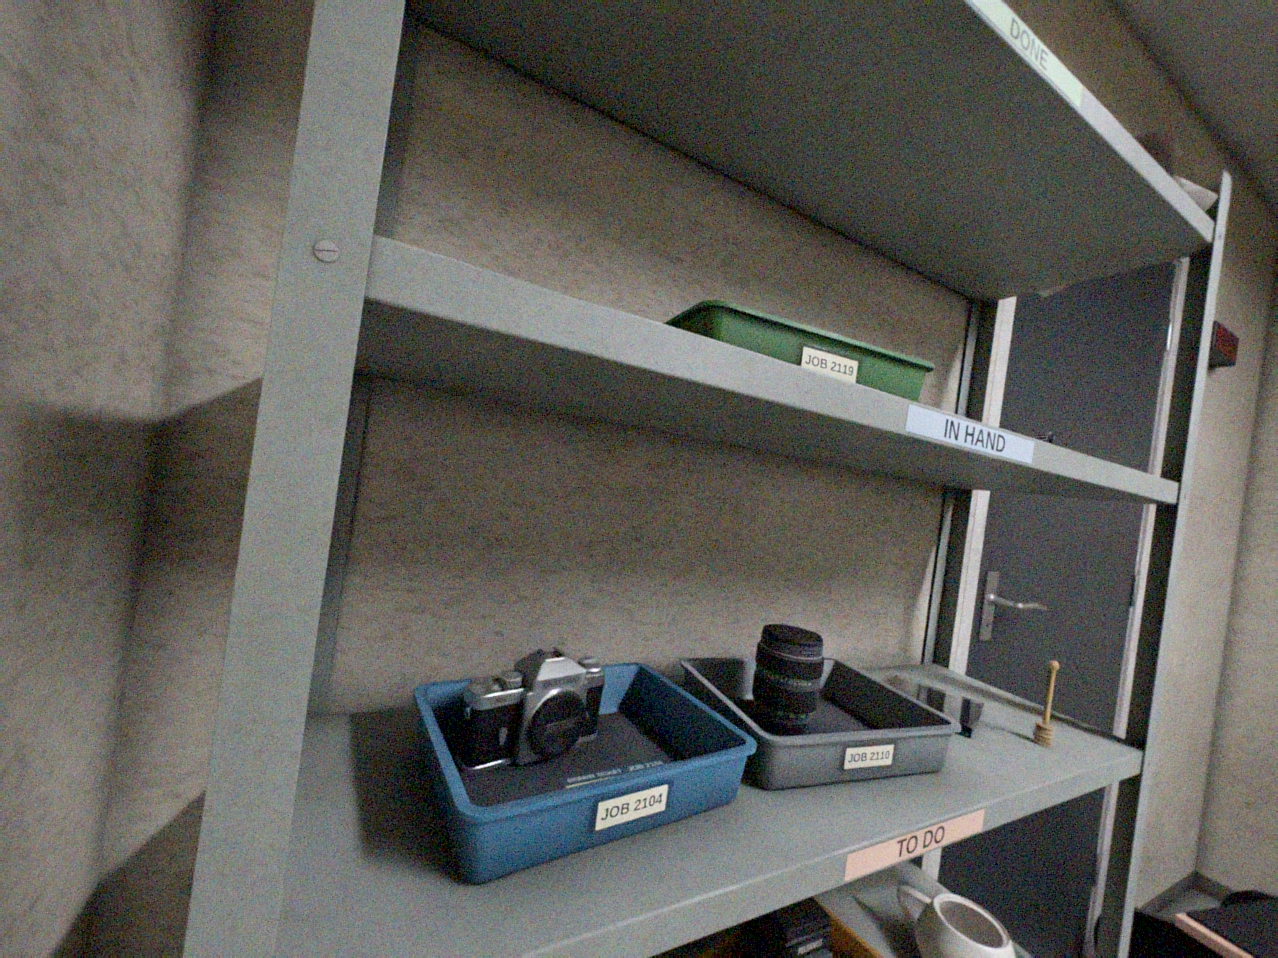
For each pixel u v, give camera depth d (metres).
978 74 0.480
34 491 0.285
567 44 0.510
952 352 0.956
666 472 0.679
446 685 0.484
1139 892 1.570
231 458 0.462
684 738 0.522
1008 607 1.056
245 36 0.449
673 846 0.388
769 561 0.775
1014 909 1.236
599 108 0.593
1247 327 1.710
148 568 0.440
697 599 0.716
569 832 0.357
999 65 0.468
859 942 0.708
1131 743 0.713
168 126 0.379
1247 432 1.777
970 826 0.495
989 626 1.096
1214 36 1.199
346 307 0.224
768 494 0.765
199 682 0.462
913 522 0.933
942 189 0.654
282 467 0.216
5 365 0.250
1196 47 1.231
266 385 0.212
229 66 0.445
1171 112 1.333
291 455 0.218
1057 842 1.322
